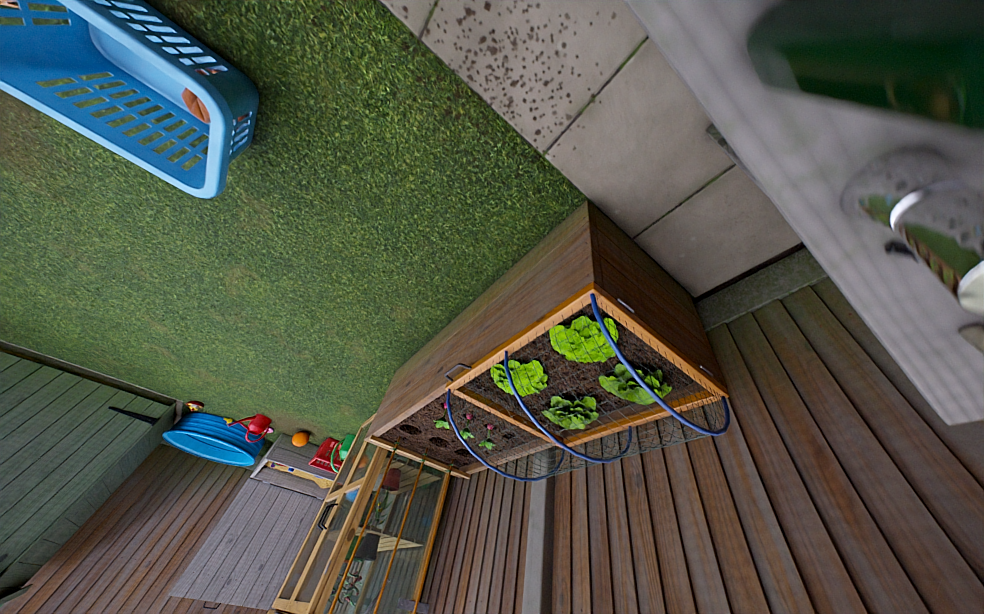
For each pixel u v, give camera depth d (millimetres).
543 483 1445
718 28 164
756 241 1139
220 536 3143
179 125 1125
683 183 1035
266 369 2257
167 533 3028
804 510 792
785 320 1056
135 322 2047
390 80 944
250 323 1896
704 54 171
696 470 1028
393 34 870
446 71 911
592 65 859
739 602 799
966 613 583
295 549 3411
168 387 2680
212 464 3420
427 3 818
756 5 157
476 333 1246
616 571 1052
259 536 3297
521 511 1502
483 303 1382
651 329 863
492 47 857
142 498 3040
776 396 965
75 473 2333
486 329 1184
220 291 1725
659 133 947
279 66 959
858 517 723
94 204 1422
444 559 1752
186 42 899
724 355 1154
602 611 1020
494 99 939
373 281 1525
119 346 2292
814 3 130
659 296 1058
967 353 286
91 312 2030
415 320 1683
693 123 919
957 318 263
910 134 184
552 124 967
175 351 2243
